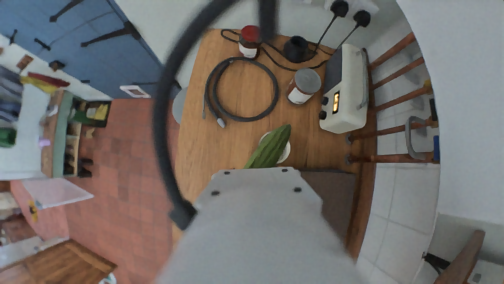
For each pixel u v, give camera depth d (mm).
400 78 313
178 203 69
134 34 453
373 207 396
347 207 388
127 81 941
